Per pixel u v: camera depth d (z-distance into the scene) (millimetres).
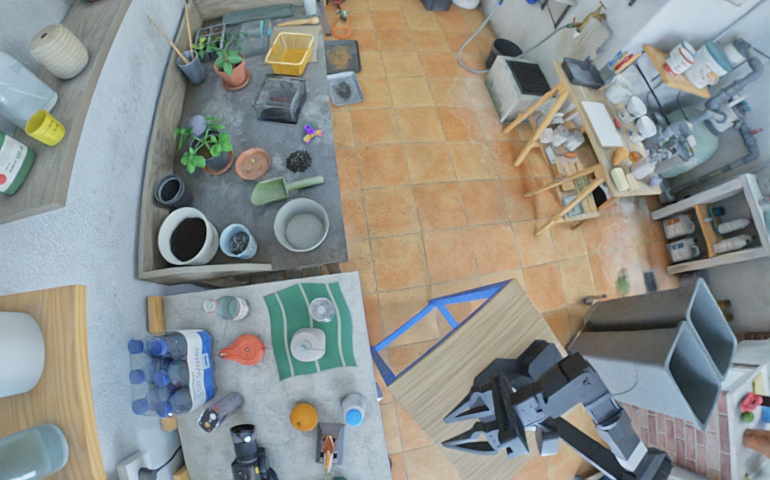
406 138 1901
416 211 1792
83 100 311
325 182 856
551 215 1895
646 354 963
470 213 1825
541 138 1651
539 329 761
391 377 751
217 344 688
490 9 2265
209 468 608
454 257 1751
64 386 235
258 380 681
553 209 1908
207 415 516
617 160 1122
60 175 280
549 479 1486
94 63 325
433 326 1649
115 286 551
